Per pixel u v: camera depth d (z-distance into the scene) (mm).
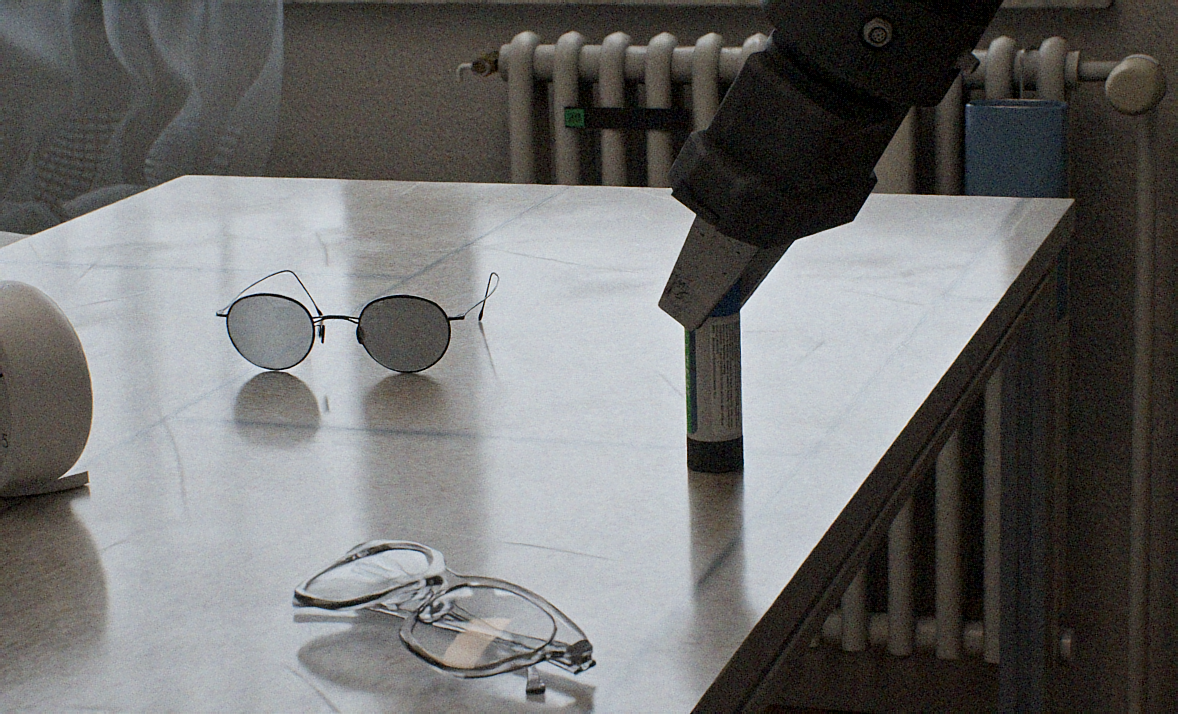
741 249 1129
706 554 1063
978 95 2421
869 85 1071
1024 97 2408
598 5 2488
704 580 1032
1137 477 2385
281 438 1251
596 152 2555
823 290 1520
